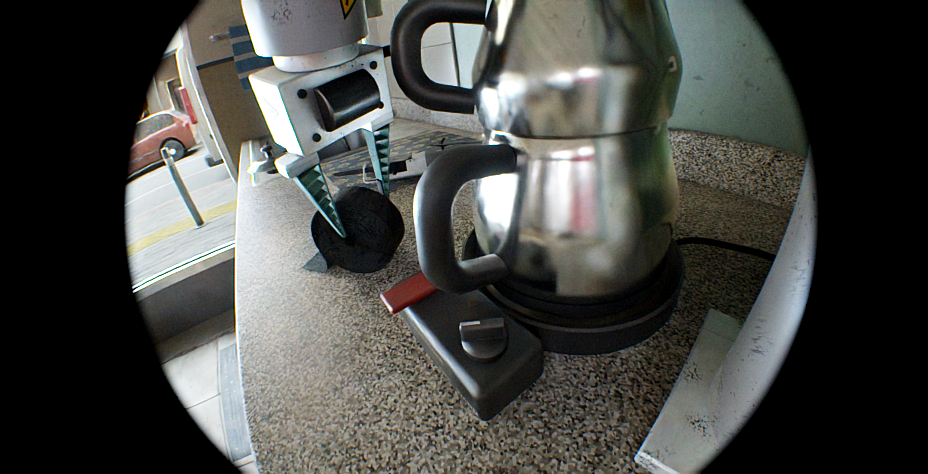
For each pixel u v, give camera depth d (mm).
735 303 219
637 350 202
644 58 140
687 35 349
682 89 383
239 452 871
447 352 183
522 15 151
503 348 174
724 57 325
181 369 1204
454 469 153
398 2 844
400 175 537
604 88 144
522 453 156
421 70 202
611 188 169
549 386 190
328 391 203
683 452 128
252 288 318
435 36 771
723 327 187
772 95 295
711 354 172
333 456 163
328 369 220
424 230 166
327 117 193
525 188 184
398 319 258
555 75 146
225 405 1047
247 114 1222
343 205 277
